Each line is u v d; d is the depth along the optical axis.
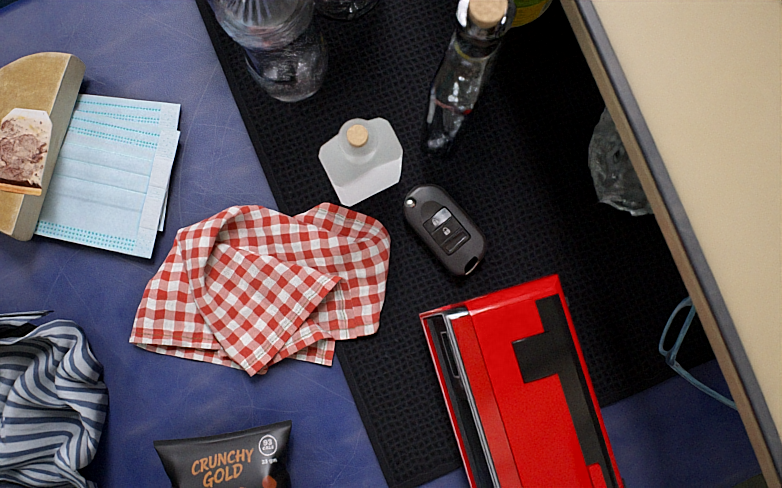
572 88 0.568
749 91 0.388
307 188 0.561
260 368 0.535
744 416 0.385
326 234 0.539
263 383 0.553
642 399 0.553
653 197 0.390
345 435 0.550
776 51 0.390
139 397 0.551
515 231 0.559
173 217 0.562
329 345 0.549
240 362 0.536
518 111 0.567
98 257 0.560
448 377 0.523
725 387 0.554
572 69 0.570
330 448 0.549
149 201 0.549
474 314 0.483
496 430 0.480
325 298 0.551
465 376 0.486
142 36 0.573
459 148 0.564
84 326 0.555
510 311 0.485
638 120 0.380
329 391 0.552
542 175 0.563
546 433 0.478
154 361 0.553
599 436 0.481
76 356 0.516
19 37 0.573
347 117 0.566
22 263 0.559
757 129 0.387
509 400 0.479
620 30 0.390
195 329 0.545
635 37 0.390
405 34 0.571
